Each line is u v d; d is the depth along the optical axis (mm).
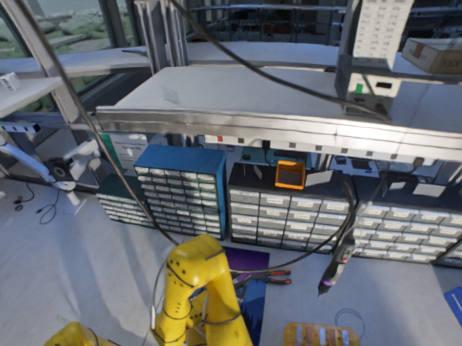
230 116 450
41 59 874
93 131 335
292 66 781
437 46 688
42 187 1558
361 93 430
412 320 822
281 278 1015
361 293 925
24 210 1388
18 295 967
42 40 245
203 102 545
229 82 640
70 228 1268
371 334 800
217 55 872
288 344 760
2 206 1424
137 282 1024
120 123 518
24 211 1381
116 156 1176
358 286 950
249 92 578
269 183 914
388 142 407
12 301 948
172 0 313
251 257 1105
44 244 1184
